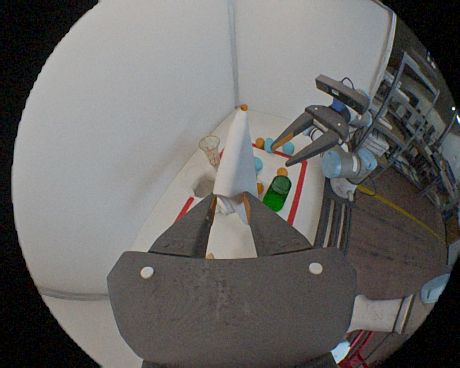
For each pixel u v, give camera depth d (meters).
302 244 0.065
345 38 0.241
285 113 0.786
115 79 0.183
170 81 0.356
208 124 0.693
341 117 0.213
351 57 0.306
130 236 0.417
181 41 0.280
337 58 0.356
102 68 0.128
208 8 0.232
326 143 0.214
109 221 0.312
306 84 0.565
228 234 0.465
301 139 0.706
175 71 0.348
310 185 0.553
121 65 0.172
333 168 0.347
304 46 0.390
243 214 0.228
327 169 0.381
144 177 0.430
